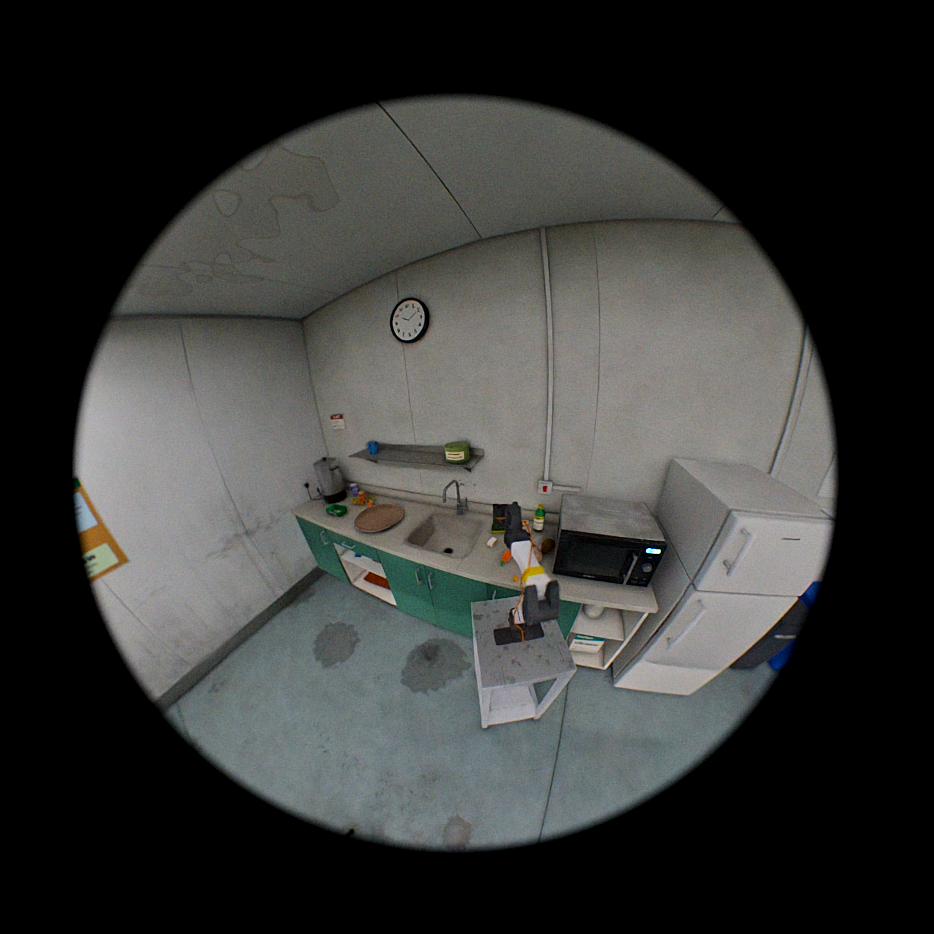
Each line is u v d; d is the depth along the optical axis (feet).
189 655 3.121
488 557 4.035
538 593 1.830
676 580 2.475
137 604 2.362
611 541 2.789
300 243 2.406
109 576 1.967
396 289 4.152
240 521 4.803
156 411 2.823
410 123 0.953
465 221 2.596
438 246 3.289
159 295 1.973
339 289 4.401
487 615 2.885
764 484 1.907
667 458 3.297
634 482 3.731
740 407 2.376
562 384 3.688
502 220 2.568
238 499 4.750
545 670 2.057
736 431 2.528
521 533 2.436
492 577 3.578
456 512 5.589
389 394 5.318
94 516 1.831
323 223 2.130
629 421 3.406
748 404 2.286
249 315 4.209
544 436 4.196
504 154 1.345
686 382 2.720
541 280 3.091
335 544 5.902
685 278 2.097
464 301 3.761
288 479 6.122
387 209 2.148
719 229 1.495
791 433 1.981
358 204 1.940
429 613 5.033
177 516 3.363
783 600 1.380
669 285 2.263
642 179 1.309
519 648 2.370
